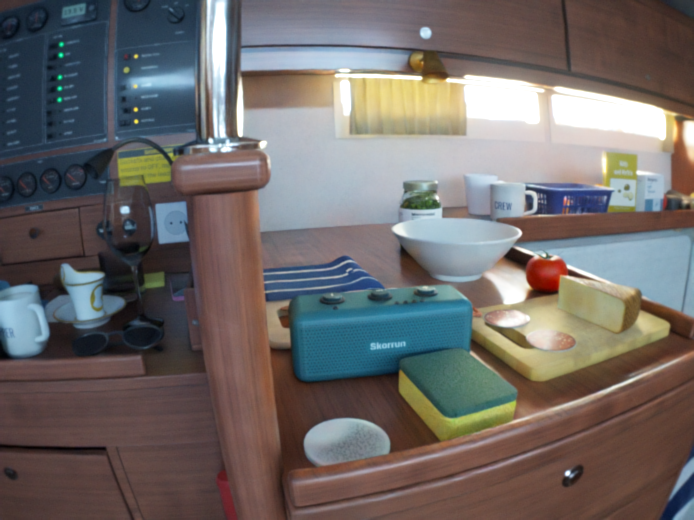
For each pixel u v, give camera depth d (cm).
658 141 140.3
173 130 88.6
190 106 88.4
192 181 22.7
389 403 38.3
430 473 27.6
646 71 107.5
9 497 48.9
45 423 48.5
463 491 28.7
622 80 105.6
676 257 100.4
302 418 36.3
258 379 26.4
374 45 87.5
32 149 80.5
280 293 66.6
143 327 58.2
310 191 120.0
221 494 53.2
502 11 92.4
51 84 78.4
